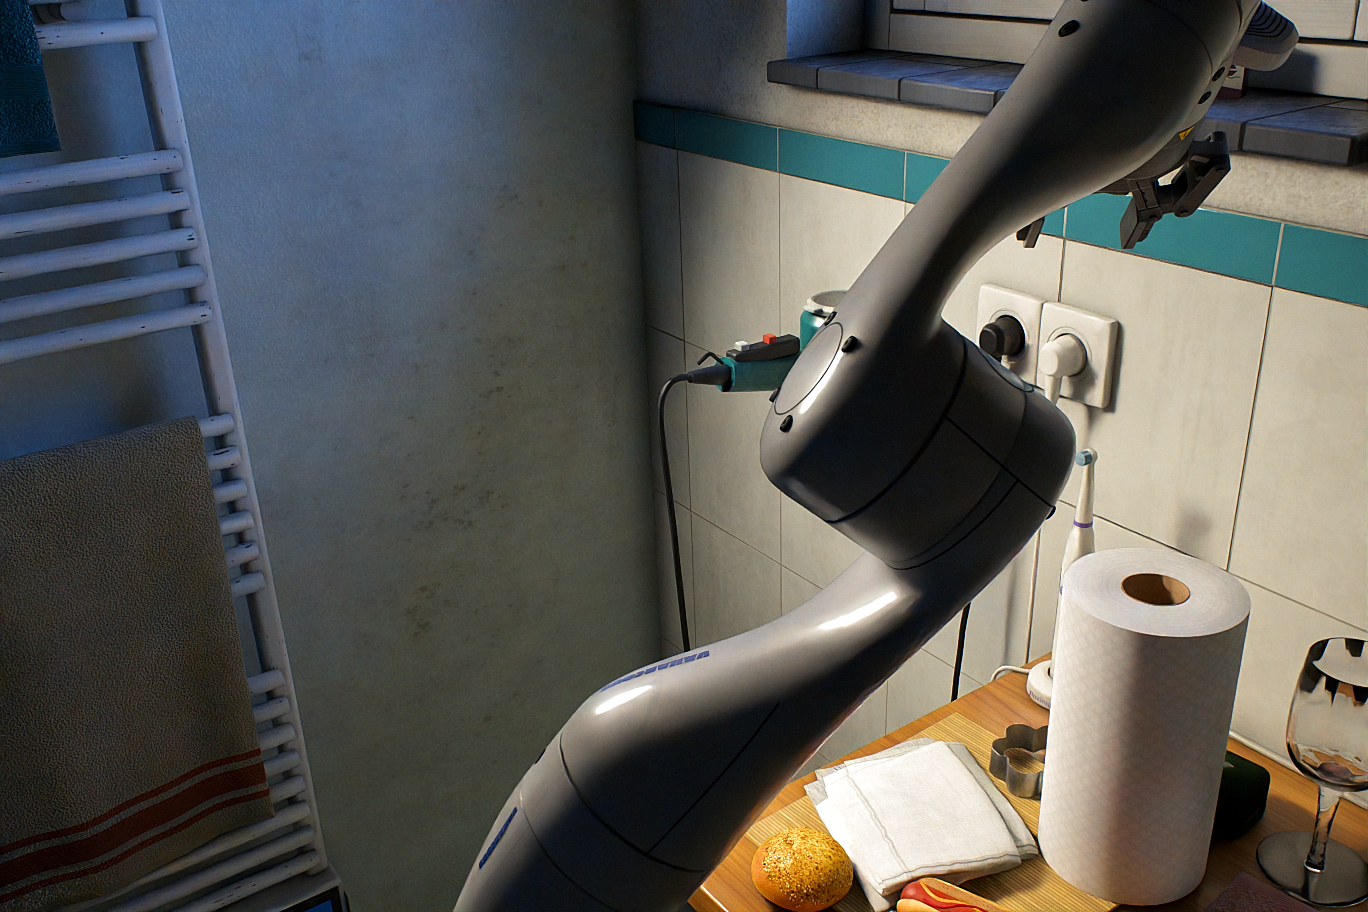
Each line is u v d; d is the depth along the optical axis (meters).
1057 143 0.493
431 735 1.767
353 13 1.390
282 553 1.548
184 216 1.284
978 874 0.949
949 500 0.471
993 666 1.350
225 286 1.405
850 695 0.510
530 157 1.569
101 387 1.363
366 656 1.665
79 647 1.338
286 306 1.452
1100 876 0.930
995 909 0.893
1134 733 0.872
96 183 1.296
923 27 1.349
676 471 1.786
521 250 1.603
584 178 1.622
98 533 1.315
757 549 1.668
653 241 1.676
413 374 1.572
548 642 1.835
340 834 1.732
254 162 1.380
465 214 1.543
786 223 1.438
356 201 1.460
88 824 1.396
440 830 1.831
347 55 1.400
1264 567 1.046
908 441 0.462
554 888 0.534
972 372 0.475
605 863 0.526
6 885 1.373
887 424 0.460
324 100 1.402
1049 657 1.237
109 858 1.426
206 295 1.321
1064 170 0.497
